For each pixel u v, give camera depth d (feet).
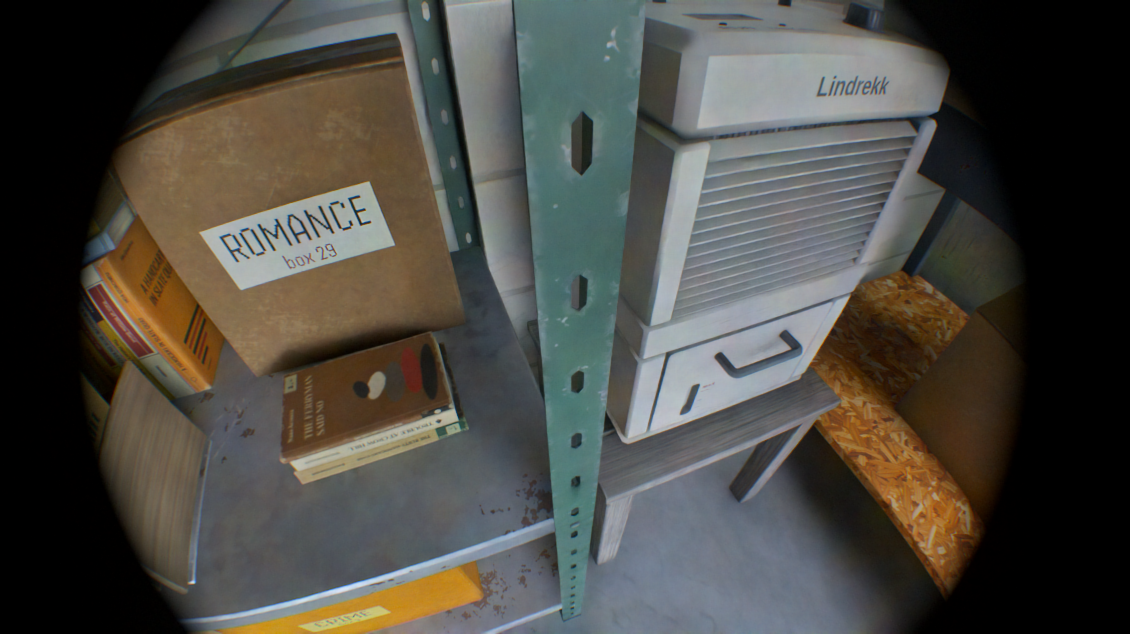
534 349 2.913
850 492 2.974
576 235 0.478
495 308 1.760
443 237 1.388
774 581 2.584
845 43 0.867
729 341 1.563
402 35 1.428
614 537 2.365
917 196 3.312
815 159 1.079
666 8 1.059
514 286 2.455
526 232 2.227
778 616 2.429
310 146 1.053
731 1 1.271
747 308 1.449
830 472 3.103
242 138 0.975
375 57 1.005
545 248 0.476
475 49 1.549
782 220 1.217
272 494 1.195
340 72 0.964
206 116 0.905
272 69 1.038
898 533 2.713
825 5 1.849
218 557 1.049
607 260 0.522
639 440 1.951
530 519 1.143
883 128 1.121
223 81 1.023
